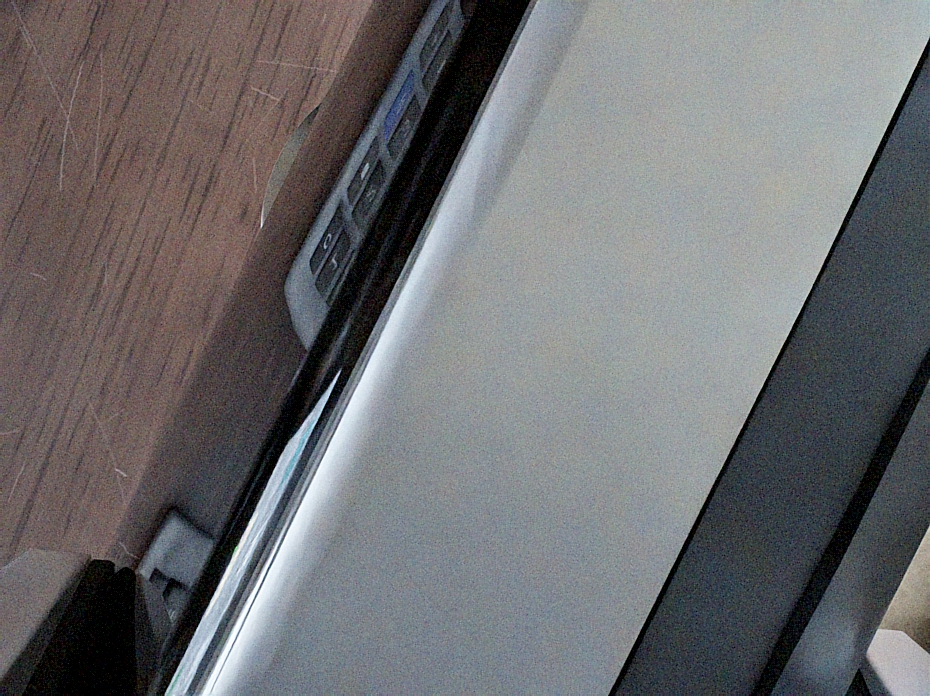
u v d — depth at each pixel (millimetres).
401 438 79
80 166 303
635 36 79
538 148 78
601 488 80
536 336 79
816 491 84
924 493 90
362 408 79
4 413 296
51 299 299
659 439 80
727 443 81
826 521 86
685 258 80
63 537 293
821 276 81
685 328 80
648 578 81
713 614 83
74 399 297
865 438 86
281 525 80
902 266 83
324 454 80
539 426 79
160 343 299
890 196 81
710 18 79
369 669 80
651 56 79
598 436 80
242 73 308
